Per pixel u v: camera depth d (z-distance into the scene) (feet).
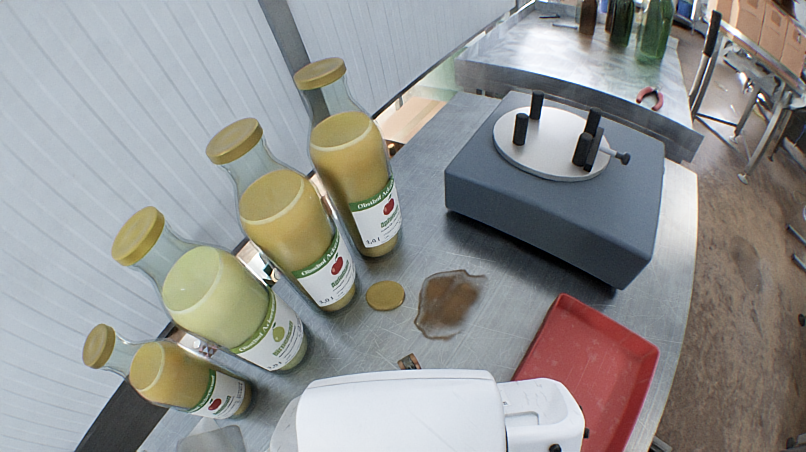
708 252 3.084
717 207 3.273
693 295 2.966
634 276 0.857
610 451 0.721
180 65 0.974
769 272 2.307
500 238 1.281
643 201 0.851
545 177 1.026
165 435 1.284
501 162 1.143
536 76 1.657
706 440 2.068
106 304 1.216
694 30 6.396
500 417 0.230
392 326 1.237
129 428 2.337
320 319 1.355
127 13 0.705
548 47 2.057
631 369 0.835
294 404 0.692
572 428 0.382
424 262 1.340
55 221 0.891
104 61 0.752
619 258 0.863
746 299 2.457
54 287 0.983
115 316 1.278
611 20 2.054
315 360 1.263
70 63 0.662
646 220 0.815
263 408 1.220
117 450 2.307
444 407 0.244
